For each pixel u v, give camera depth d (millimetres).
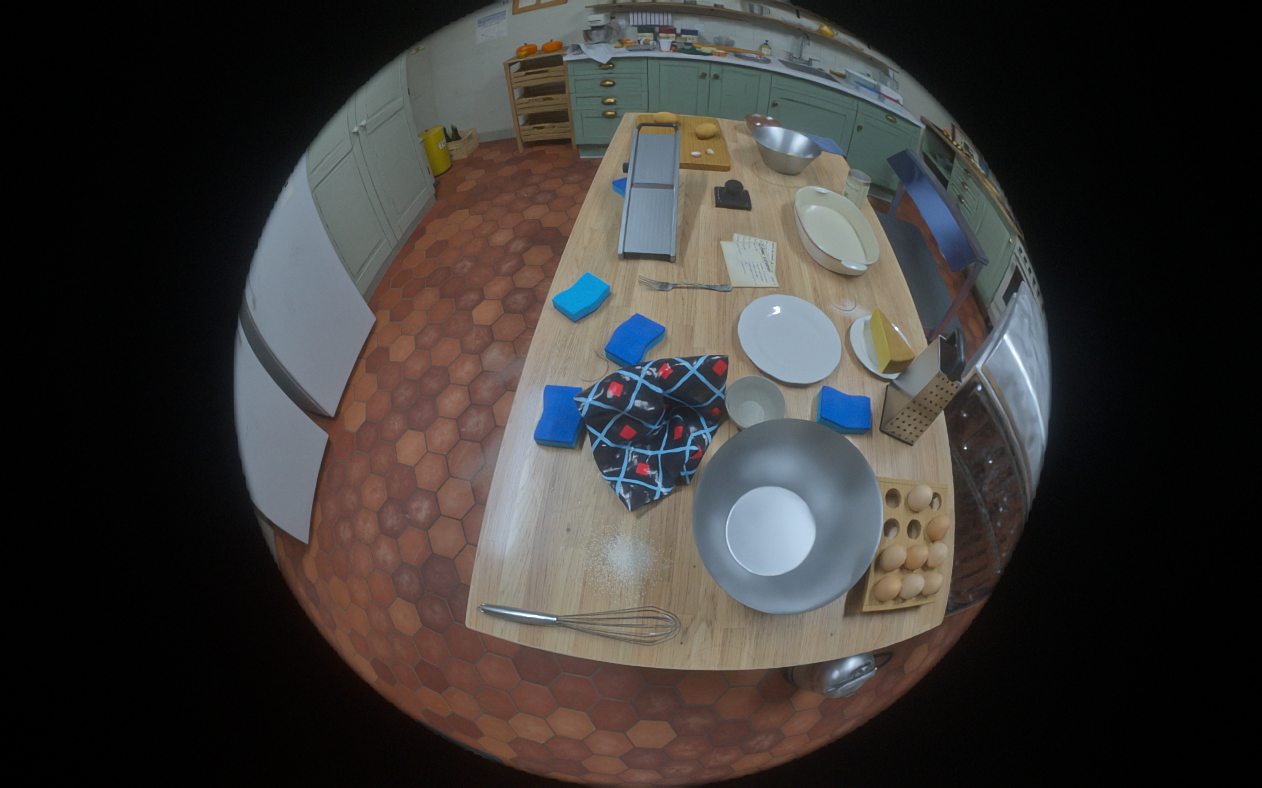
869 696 861
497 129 2813
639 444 650
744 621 502
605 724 936
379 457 1449
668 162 895
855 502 509
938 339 515
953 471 762
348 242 1599
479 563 549
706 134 1119
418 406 1576
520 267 1978
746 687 1005
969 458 694
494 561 552
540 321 785
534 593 529
